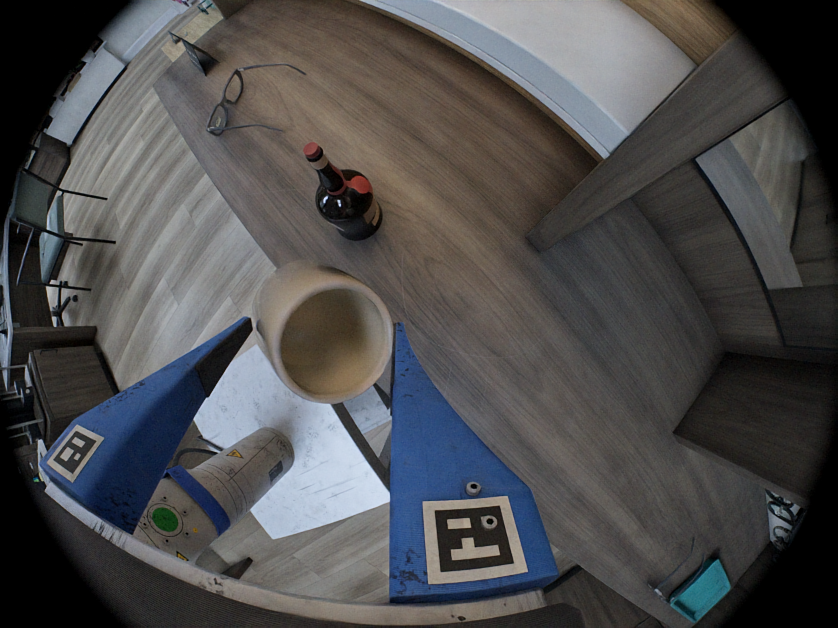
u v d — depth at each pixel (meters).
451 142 0.356
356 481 0.450
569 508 0.349
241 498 0.288
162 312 1.220
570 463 0.349
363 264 0.361
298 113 0.366
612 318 0.347
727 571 0.319
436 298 0.357
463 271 0.356
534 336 0.352
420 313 0.358
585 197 0.200
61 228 0.824
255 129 0.370
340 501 0.452
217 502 0.245
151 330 1.225
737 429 0.227
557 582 1.104
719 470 0.333
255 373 0.458
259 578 1.202
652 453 0.342
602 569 0.344
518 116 0.352
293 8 0.371
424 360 0.358
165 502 0.188
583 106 0.134
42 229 0.641
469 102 0.355
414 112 0.359
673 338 0.342
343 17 0.365
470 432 0.075
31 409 0.586
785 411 0.164
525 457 0.352
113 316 1.247
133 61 1.297
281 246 0.366
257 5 0.376
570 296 0.350
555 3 0.124
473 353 0.355
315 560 1.183
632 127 0.123
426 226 0.358
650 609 0.334
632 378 0.345
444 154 0.357
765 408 0.199
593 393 0.348
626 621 0.578
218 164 0.373
